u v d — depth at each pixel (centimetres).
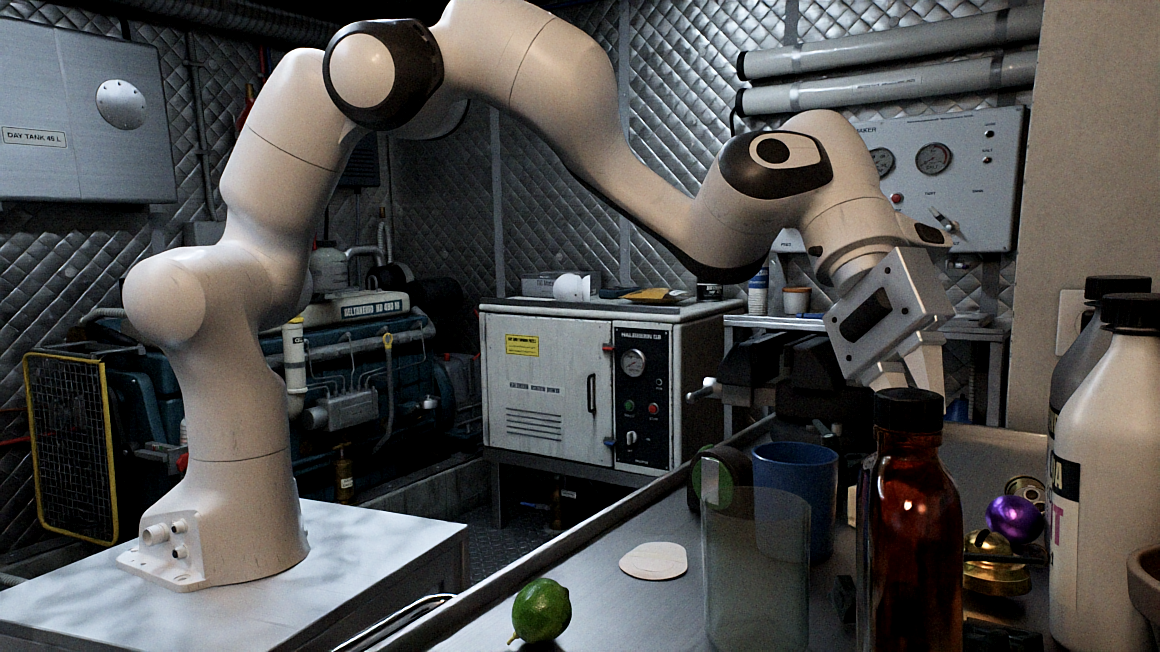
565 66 85.6
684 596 69.5
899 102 272.8
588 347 285.5
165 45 309.5
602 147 91.6
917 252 79.3
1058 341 112.5
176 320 91.6
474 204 372.1
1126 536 58.5
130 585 103.0
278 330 285.2
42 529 288.1
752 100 286.6
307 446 290.9
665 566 74.5
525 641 61.8
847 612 64.6
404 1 371.0
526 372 301.7
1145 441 57.2
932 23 257.3
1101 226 109.3
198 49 319.2
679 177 316.4
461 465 337.1
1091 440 58.8
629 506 87.8
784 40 289.2
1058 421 61.4
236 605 96.3
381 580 101.0
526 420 304.7
